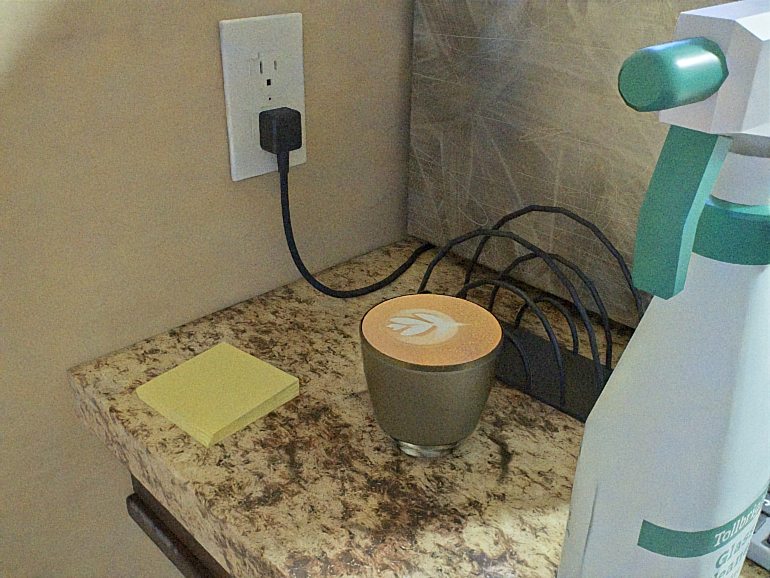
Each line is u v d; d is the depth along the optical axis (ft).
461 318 1.440
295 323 1.901
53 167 1.528
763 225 0.737
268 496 1.355
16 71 1.416
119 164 1.626
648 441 0.837
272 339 1.831
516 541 1.271
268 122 1.775
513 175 1.935
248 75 1.757
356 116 2.068
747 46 0.605
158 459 1.445
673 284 0.704
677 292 0.714
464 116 1.991
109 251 1.681
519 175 1.922
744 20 0.601
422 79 2.058
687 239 0.686
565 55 1.720
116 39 1.528
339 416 1.566
